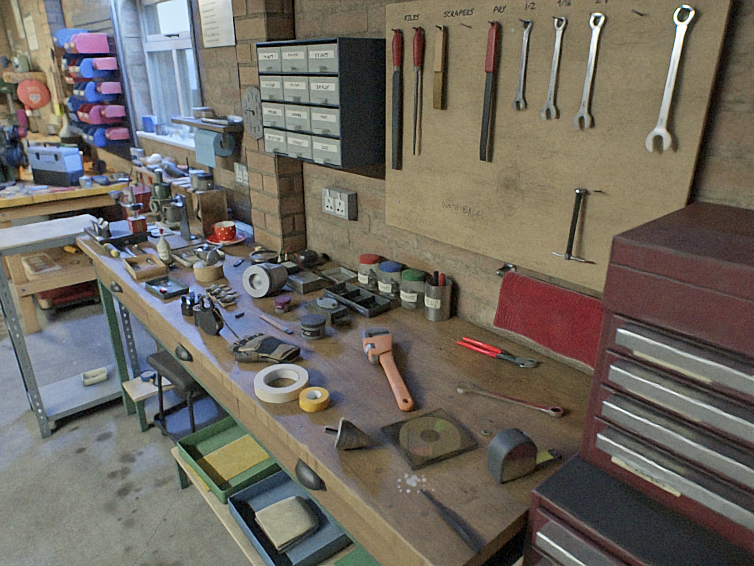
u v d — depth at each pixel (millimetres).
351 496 899
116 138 3339
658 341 695
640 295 729
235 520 1723
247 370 1253
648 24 929
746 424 634
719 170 929
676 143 941
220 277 1797
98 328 3420
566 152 1106
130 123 3341
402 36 1375
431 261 1549
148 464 2247
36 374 2911
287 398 1131
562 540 765
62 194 3156
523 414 1090
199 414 2423
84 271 3428
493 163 1254
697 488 700
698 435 703
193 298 1519
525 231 1232
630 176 1017
